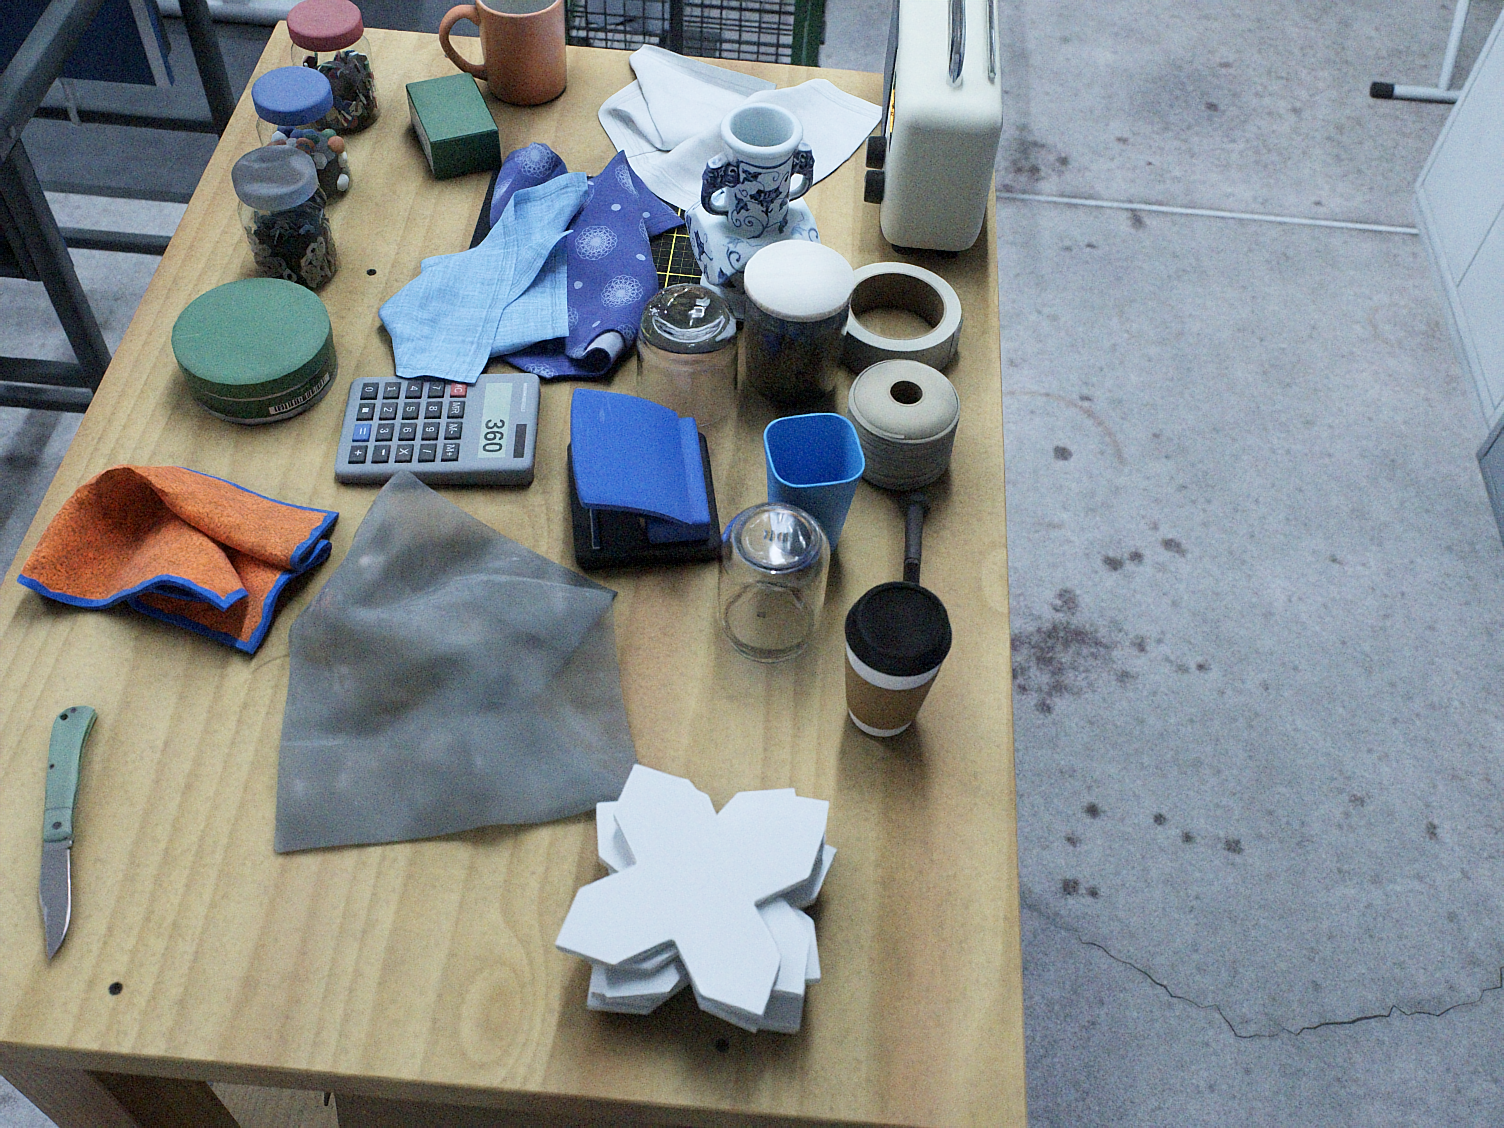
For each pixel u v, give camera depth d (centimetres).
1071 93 287.6
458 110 128.2
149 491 103.3
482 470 106.4
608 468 100.3
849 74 141.4
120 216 252.1
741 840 84.3
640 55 140.0
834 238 126.6
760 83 136.8
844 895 89.4
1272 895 184.7
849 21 299.1
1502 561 220.0
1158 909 182.8
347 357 115.0
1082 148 277.0
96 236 227.0
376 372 114.2
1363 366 244.4
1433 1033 174.8
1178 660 206.1
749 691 98.0
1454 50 287.0
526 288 117.4
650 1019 84.1
